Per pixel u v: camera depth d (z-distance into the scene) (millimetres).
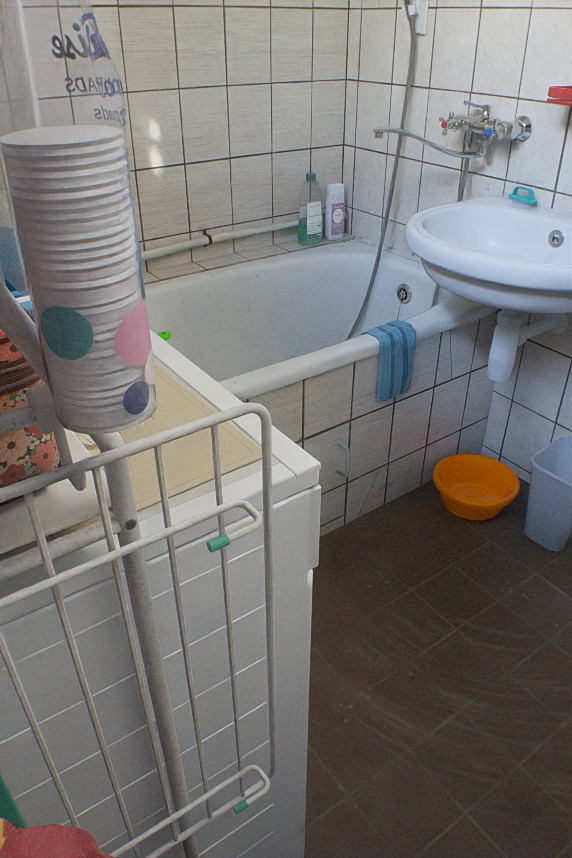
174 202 1910
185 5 1671
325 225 2208
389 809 1151
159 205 1886
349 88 2065
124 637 542
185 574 554
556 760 1226
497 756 1236
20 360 399
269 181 2070
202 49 1751
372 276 2100
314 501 615
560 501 1627
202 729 678
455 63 1709
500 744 1257
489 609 1556
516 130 1569
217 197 1986
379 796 1172
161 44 1681
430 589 1613
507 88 1607
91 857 456
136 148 1770
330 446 1628
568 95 1351
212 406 684
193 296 1918
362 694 1360
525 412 1900
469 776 1202
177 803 669
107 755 532
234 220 2058
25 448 429
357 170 2161
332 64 2010
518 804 1155
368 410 1654
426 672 1404
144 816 689
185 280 1901
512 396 1922
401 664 1423
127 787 643
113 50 1618
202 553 555
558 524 1664
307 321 2177
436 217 1594
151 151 1799
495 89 1636
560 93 1365
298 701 774
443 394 1823
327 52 1980
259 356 2129
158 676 550
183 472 580
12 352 396
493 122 1596
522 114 1598
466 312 1707
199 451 608
